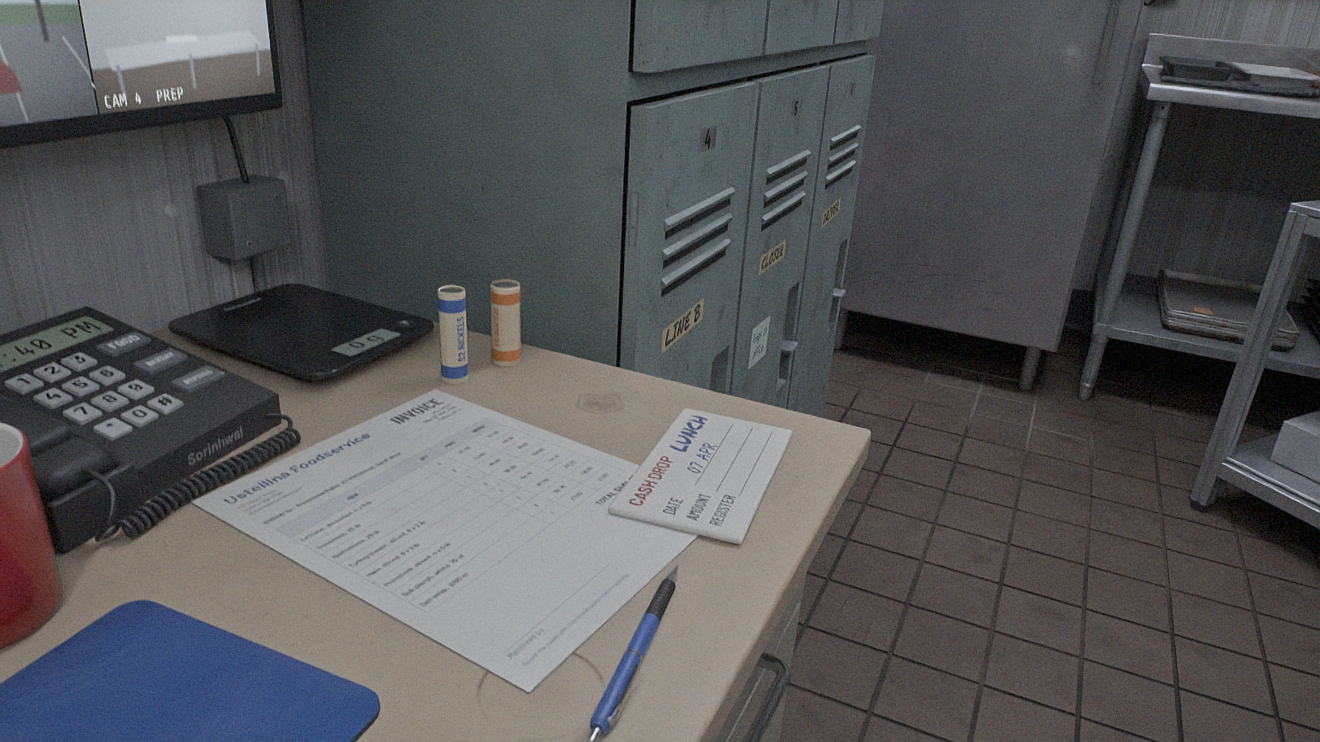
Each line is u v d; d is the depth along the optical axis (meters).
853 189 1.597
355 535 0.543
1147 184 2.331
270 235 0.881
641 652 0.455
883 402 2.517
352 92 0.899
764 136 1.079
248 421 0.636
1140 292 2.805
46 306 0.737
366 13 0.858
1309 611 1.738
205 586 0.493
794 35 1.098
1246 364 1.922
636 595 0.509
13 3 0.590
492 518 0.568
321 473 0.605
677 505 0.586
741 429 0.692
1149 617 1.699
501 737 0.409
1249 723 1.454
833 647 1.578
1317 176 2.712
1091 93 2.217
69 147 0.724
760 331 1.250
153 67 0.693
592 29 0.764
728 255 1.056
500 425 0.683
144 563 0.508
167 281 0.837
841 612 1.667
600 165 0.807
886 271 2.604
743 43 0.947
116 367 0.641
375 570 0.513
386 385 0.738
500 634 0.470
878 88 2.434
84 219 0.750
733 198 1.027
